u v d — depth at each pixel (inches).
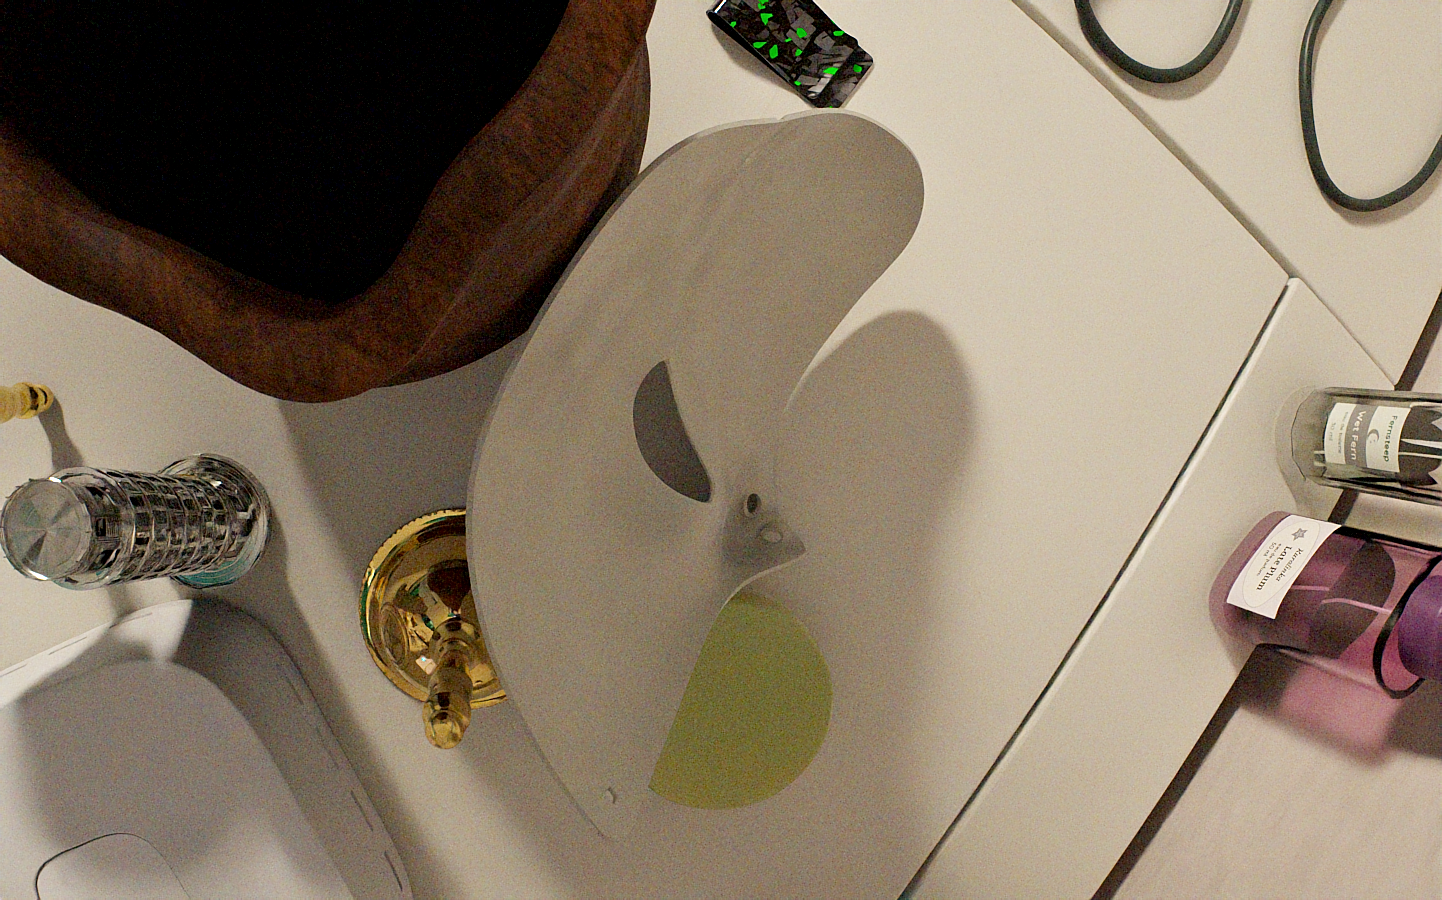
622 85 4.79
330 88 10.27
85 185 5.23
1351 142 14.24
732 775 11.80
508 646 7.88
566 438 9.00
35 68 5.22
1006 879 13.66
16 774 8.81
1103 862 14.08
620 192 7.89
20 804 8.83
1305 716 13.74
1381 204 14.24
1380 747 12.24
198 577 10.53
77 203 4.15
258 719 9.63
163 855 9.26
